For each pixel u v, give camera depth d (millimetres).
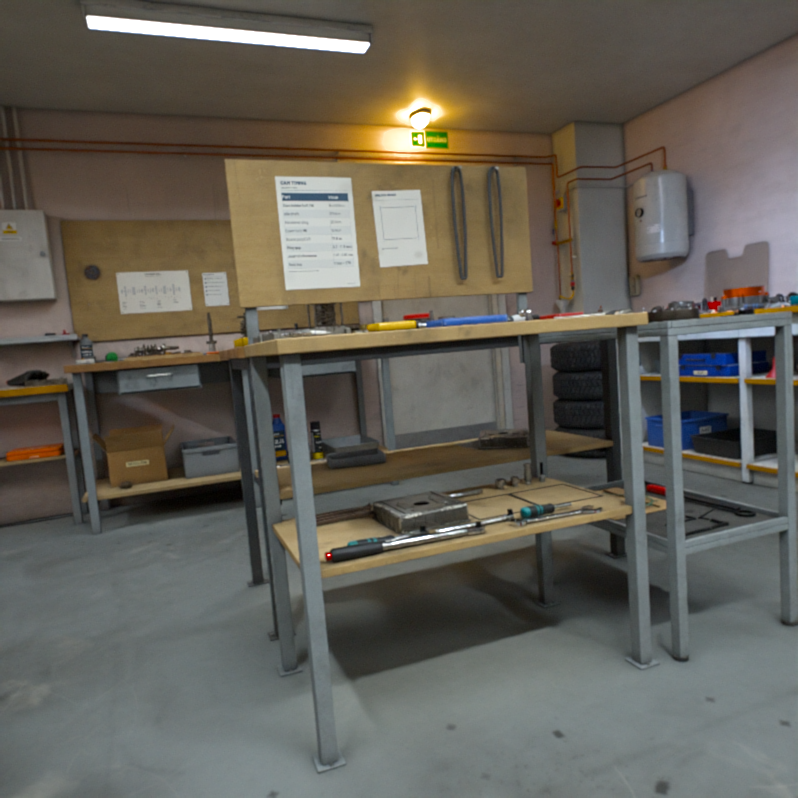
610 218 4796
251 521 2385
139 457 3562
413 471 2073
